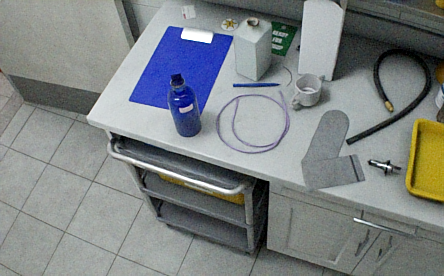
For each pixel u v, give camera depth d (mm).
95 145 2313
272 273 1893
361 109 1236
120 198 2138
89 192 2166
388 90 1265
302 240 1576
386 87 1271
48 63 2061
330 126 1210
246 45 1197
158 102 1294
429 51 1315
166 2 1537
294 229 1525
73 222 2084
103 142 2319
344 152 1166
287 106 1258
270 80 1312
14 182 2226
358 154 1160
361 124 1209
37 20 1781
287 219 1456
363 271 1627
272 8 1436
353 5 1318
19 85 2360
